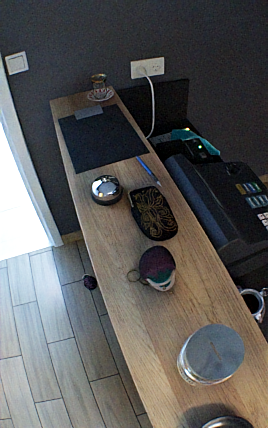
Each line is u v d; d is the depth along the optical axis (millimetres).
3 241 1870
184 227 700
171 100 1320
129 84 1229
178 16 1045
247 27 1167
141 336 532
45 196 1527
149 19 1022
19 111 1125
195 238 679
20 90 1058
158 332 536
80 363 1360
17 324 1490
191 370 383
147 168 822
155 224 683
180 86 1277
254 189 904
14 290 1634
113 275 621
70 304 1588
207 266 630
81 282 1681
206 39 1168
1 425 1073
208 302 574
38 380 1280
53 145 1319
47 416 1146
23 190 2181
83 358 1380
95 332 1480
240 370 474
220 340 403
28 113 1149
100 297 1619
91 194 758
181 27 1089
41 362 1351
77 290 1647
